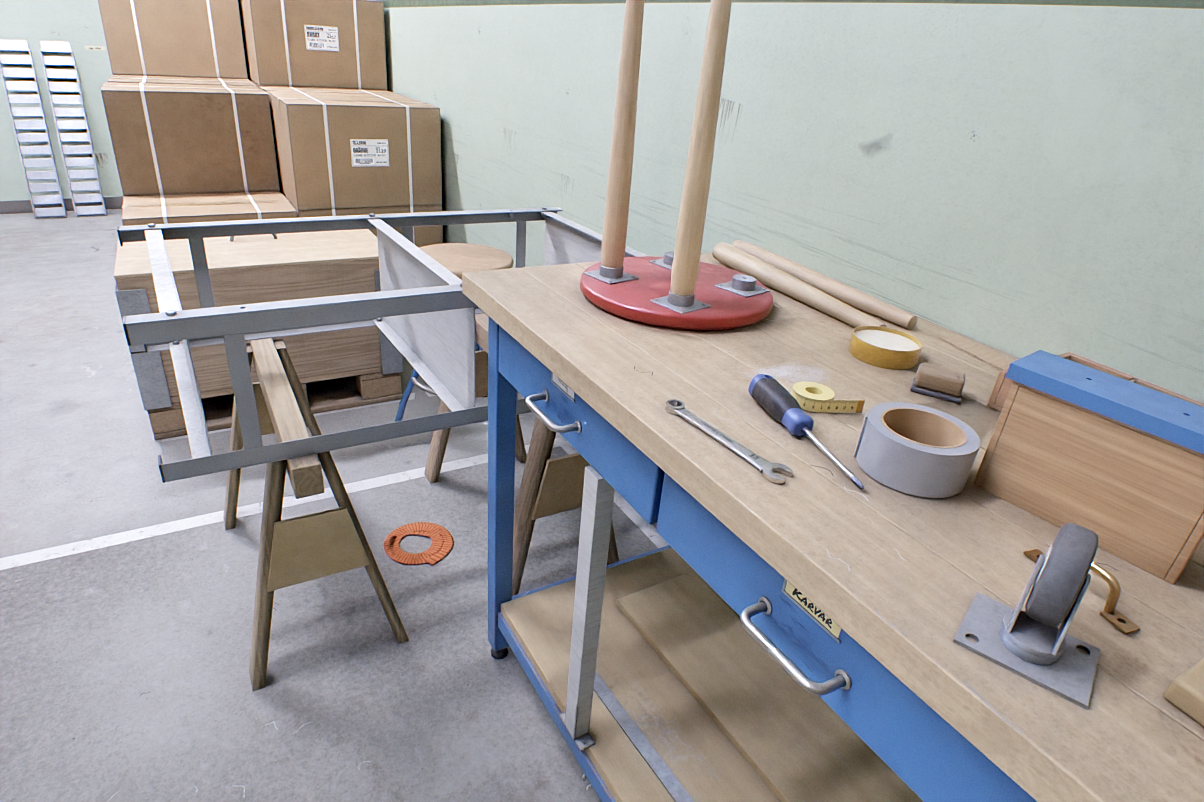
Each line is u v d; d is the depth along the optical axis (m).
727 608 1.449
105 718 1.296
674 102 1.597
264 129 2.899
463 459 2.219
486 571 1.763
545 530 1.933
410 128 2.818
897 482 0.648
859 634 0.519
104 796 1.164
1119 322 0.890
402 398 2.301
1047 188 0.938
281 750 1.276
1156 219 0.834
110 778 1.193
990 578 0.547
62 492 1.891
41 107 4.128
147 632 1.490
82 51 4.192
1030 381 0.606
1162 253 0.835
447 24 2.712
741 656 1.334
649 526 1.988
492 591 1.425
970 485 0.673
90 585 1.595
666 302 1.004
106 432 2.180
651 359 0.884
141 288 1.959
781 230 1.381
